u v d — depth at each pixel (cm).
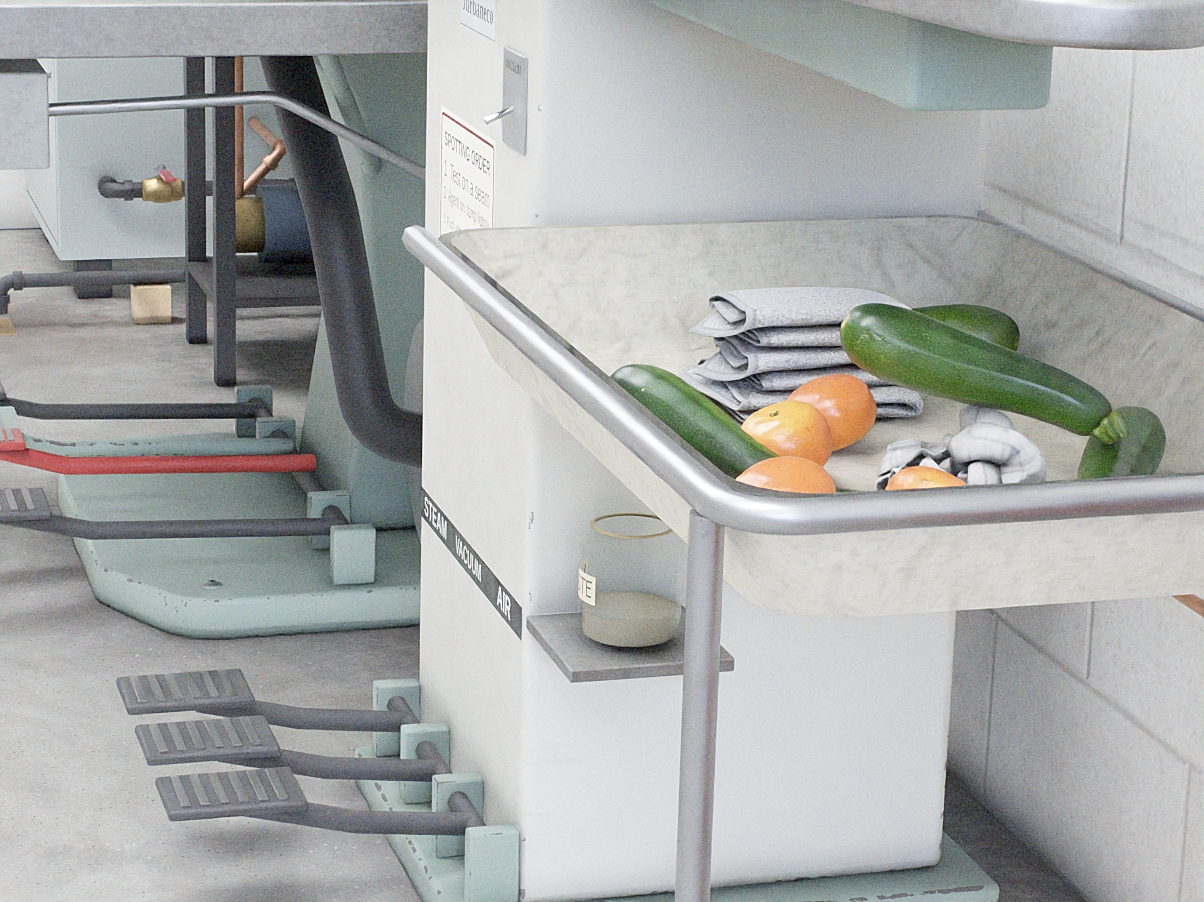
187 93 461.5
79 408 386.6
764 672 257.3
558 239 239.2
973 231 247.4
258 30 285.3
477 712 267.8
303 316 493.6
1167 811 255.3
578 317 238.1
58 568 358.6
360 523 358.6
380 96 345.3
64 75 489.6
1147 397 215.6
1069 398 195.8
